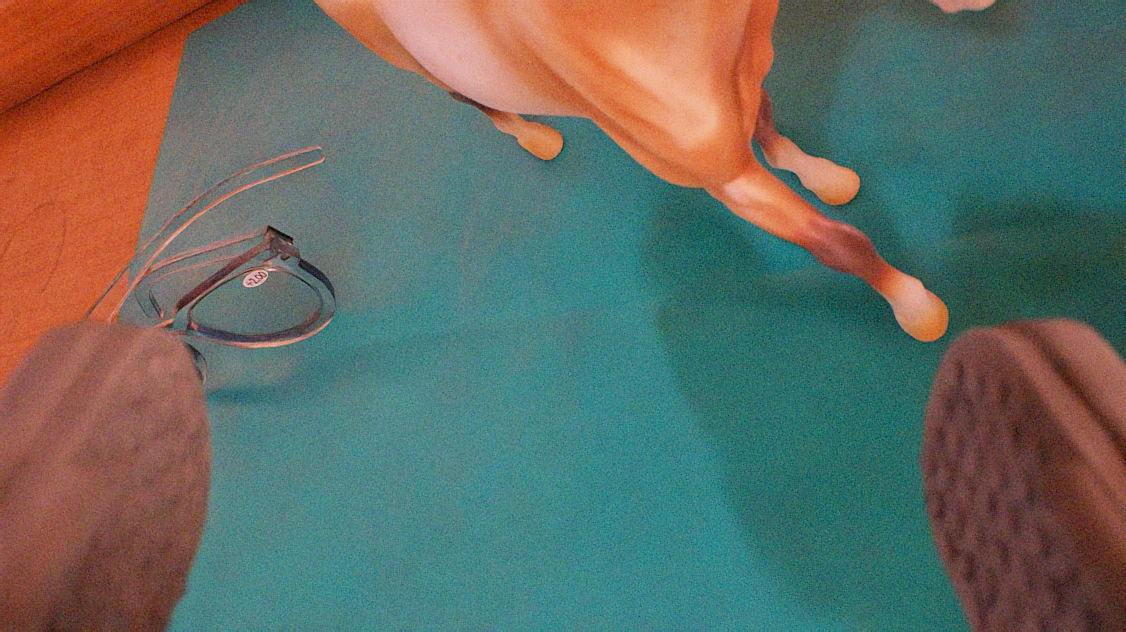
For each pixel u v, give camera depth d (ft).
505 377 0.987
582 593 0.852
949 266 0.755
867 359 0.769
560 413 0.931
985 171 0.765
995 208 0.751
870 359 0.768
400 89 1.275
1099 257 0.693
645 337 0.901
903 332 0.760
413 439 1.037
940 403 0.328
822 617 0.724
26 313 1.720
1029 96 0.765
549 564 0.883
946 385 0.329
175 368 0.313
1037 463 0.263
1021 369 0.277
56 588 0.223
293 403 1.173
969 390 0.306
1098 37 0.749
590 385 0.920
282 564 1.095
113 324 0.297
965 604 0.314
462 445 0.992
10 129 2.079
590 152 1.030
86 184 1.756
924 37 0.840
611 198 0.988
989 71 0.794
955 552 0.322
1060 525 0.238
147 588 0.291
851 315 0.788
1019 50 0.785
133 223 1.597
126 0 1.718
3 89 2.038
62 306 1.646
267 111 1.459
